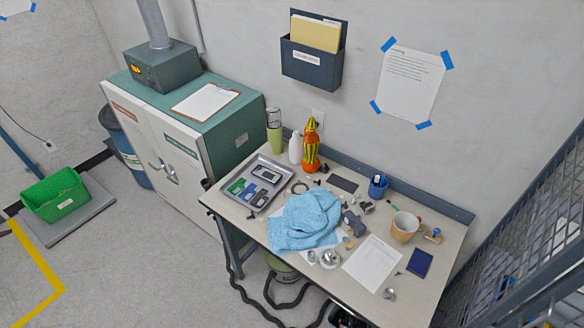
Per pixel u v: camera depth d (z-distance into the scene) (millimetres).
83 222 2362
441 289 1093
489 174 1111
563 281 598
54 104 2372
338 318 1818
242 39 1499
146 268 2116
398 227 1268
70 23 2234
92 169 2824
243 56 1569
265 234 1271
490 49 881
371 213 1337
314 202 1301
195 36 1721
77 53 2354
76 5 2217
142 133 1788
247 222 1315
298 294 1952
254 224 1307
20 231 2348
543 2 750
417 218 1182
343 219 1302
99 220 2412
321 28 1161
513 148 1004
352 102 1308
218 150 1513
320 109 1451
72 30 2263
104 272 2099
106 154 2902
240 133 1600
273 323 1849
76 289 2015
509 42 843
